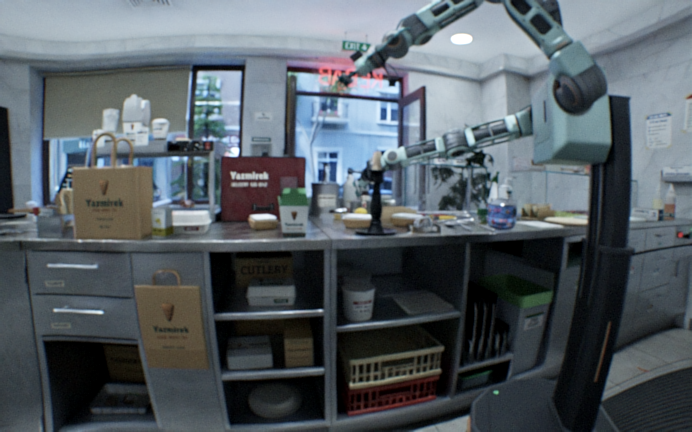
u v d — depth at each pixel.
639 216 1.803
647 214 1.735
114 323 0.936
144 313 0.938
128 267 0.942
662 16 2.012
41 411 0.887
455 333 1.301
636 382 1.363
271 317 1.082
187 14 2.684
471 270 2.006
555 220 1.561
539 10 0.647
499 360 1.356
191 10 2.618
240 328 1.370
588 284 0.890
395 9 2.801
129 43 2.981
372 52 0.862
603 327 0.790
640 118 2.244
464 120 4.075
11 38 2.649
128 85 3.173
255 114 3.430
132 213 0.937
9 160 2.697
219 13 2.761
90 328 0.911
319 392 1.306
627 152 0.754
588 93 0.626
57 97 2.935
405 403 1.262
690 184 1.883
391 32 0.841
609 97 0.763
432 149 1.264
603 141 0.727
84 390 1.057
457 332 1.287
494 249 1.952
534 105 0.992
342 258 1.786
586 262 0.928
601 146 0.734
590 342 0.816
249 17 2.916
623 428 1.088
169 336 0.963
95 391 1.125
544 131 0.882
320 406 1.271
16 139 2.725
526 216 1.846
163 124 1.372
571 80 0.641
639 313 1.700
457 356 1.284
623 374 1.444
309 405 1.275
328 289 1.121
